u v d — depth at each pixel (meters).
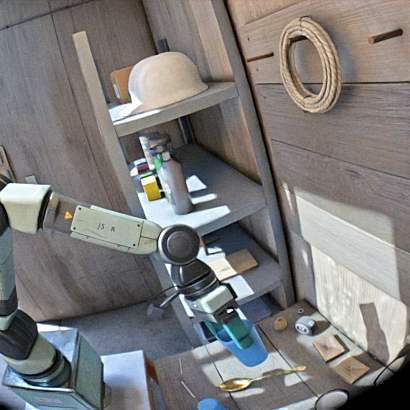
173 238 0.443
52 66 1.881
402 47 0.313
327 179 0.547
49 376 0.385
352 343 0.480
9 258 0.440
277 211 0.827
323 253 0.636
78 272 1.831
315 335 0.588
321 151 0.550
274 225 0.823
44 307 1.745
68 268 1.818
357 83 0.418
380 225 0.399
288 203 0.742
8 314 0.404
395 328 0.336
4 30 1.823
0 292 0.399
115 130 0.748
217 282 0.431
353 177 0.464
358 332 0.473
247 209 0.810
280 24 0.581
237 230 1.243
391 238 0.370
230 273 0.938
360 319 0.472
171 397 0.483
